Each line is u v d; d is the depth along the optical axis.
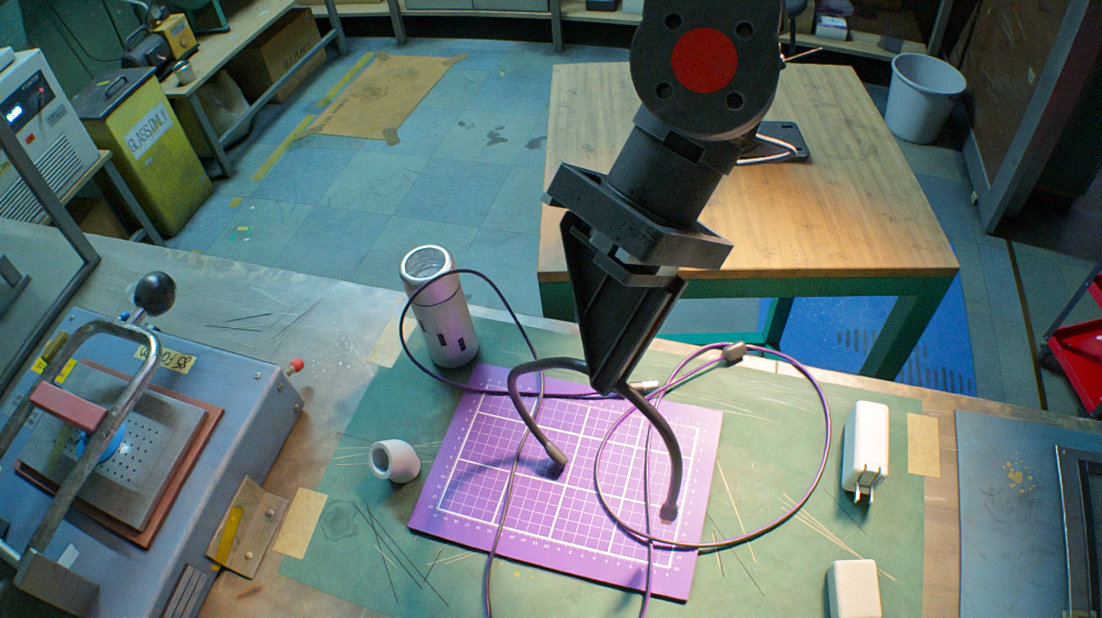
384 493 0.537
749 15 0.222
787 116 0.790
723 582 0.471
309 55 2.447
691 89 0.236
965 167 1.955
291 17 2.419
